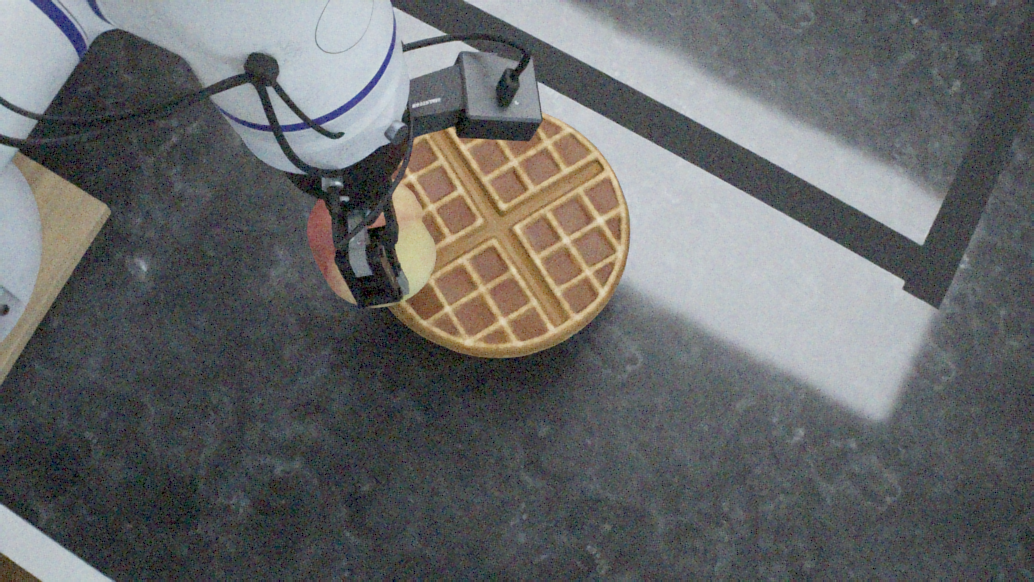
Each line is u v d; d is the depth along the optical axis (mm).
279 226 983
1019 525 915
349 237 677
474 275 893
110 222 985
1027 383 945
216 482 929
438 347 956
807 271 971
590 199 909
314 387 948
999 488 923
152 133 1005
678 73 1016
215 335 959
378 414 943
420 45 710
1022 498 921
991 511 919
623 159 996
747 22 1029
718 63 1019
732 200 987
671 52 1021
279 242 979
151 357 955
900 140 1000
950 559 909
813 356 953
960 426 937
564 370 951
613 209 906
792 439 935
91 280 972
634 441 936
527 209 911
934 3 1034
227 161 998
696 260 974
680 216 983
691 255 975
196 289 969
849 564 910
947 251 974
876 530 916
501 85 697
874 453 932
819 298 965
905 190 988
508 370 951
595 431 938
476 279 892
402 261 832
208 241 980
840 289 967
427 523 920
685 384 947
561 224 904
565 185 915
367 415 942
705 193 988
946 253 974
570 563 912
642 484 927
